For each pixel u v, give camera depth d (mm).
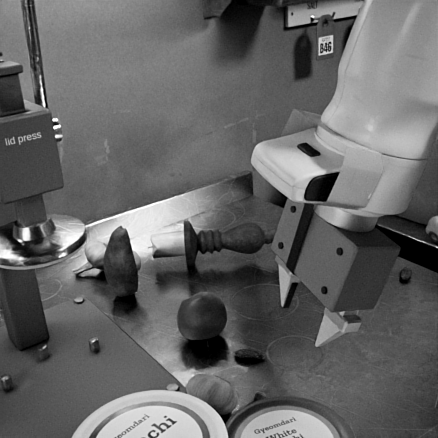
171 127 1106
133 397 484
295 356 744
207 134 1159
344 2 1250
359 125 435
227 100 1162
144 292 907
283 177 430
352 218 475
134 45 1013
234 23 1117
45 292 926
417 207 1117
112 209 1086
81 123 1000
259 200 1199
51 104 960
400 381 691
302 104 1282
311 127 495
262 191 1292
